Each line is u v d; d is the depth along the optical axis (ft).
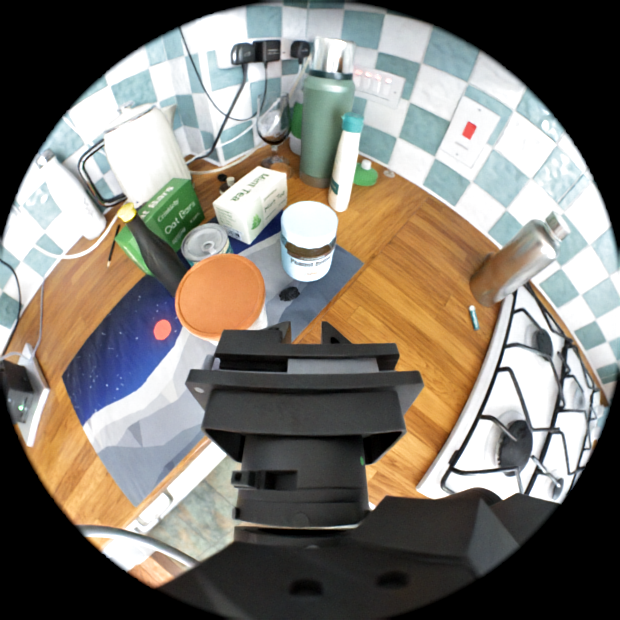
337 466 0.230
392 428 0.247
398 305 1.102
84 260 1.119
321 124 0.974
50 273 1.064
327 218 0.858
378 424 0.253
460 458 0.780
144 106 0.668
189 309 0.664
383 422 0.254
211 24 0.479
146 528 1.808
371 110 1.279
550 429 0.685
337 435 0.249
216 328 0.646
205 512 2.714
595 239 0.628
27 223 0.683
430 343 1.032
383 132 1.389
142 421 0.795
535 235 0.647
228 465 3.139
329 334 0.480
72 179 0.764
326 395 0.288
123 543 1.193
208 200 1.338
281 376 0.297
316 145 1.111
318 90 0.783
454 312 1.110
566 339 0.934
